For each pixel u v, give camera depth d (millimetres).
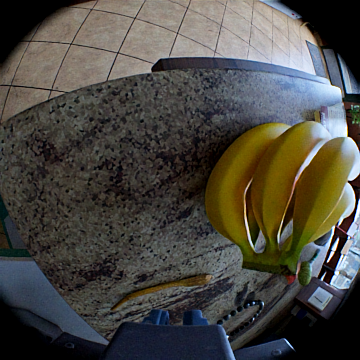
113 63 869
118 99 124
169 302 191
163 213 159
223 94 156
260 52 1227
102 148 128
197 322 81
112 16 756
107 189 136
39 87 730
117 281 157
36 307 280
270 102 181
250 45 1175
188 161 157
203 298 213
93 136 123
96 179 131
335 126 255
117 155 134
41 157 110
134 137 135
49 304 294
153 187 151
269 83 175
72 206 128
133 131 134
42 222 119
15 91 664
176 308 199
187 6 899
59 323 312
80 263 139
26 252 289
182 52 997
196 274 194
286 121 199
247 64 192
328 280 2768
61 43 698
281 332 601
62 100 107
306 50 1509
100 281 150
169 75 133
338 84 1750
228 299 239
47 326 277
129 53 882
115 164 134
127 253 155
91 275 146
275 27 1236
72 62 769
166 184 154
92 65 823
